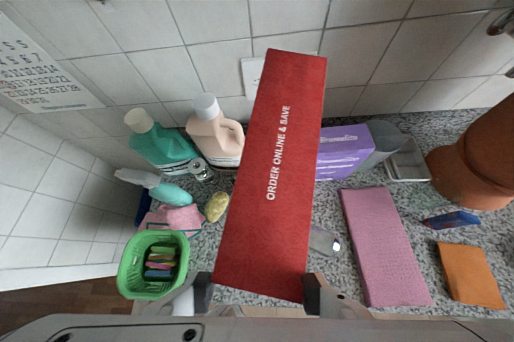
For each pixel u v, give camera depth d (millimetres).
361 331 67
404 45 391
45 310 1300
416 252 465
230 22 357
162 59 429
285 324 70
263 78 166
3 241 569
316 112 155
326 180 575
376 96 518
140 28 370
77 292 1329
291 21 354
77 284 1353
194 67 448
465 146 436
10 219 586
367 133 421
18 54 415
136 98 540
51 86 494
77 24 365
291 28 365
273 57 174
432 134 606
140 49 408
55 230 707
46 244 678
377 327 69
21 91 511
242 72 447
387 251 465
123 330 68
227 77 470
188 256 473
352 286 449
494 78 459
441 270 443
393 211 508
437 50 399
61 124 658
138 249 505
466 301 404
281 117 153
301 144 145
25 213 623
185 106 566
